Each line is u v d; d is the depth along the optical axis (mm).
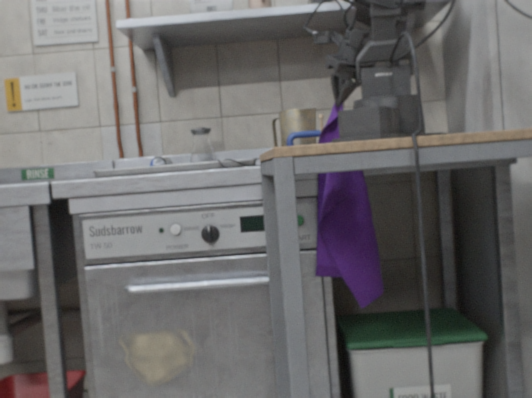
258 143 2169
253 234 1537
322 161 1002
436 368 1627
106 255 1547
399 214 2169
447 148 1010
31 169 2171
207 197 1541
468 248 2012
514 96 1696
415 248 2174
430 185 2163
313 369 1549
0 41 2174
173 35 1966
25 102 2174
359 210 1506
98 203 1547
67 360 2215
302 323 1009
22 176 2173
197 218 1539
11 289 1607
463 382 1629
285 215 1001
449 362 1625
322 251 1520
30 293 1615
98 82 2172
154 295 1550
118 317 1554
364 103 1198
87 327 1579
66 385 1605
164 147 2177
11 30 2171
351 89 1514
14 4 2168
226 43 2157
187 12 2156
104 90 2173
